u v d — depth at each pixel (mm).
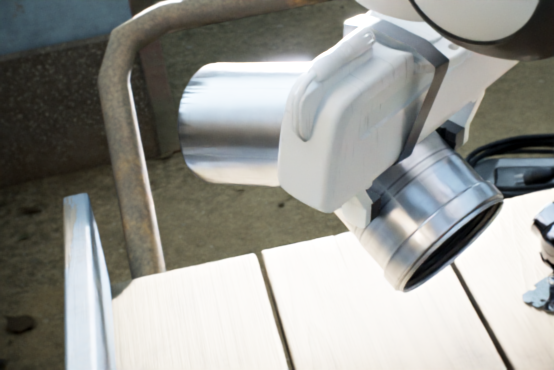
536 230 869
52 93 2870
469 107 827
